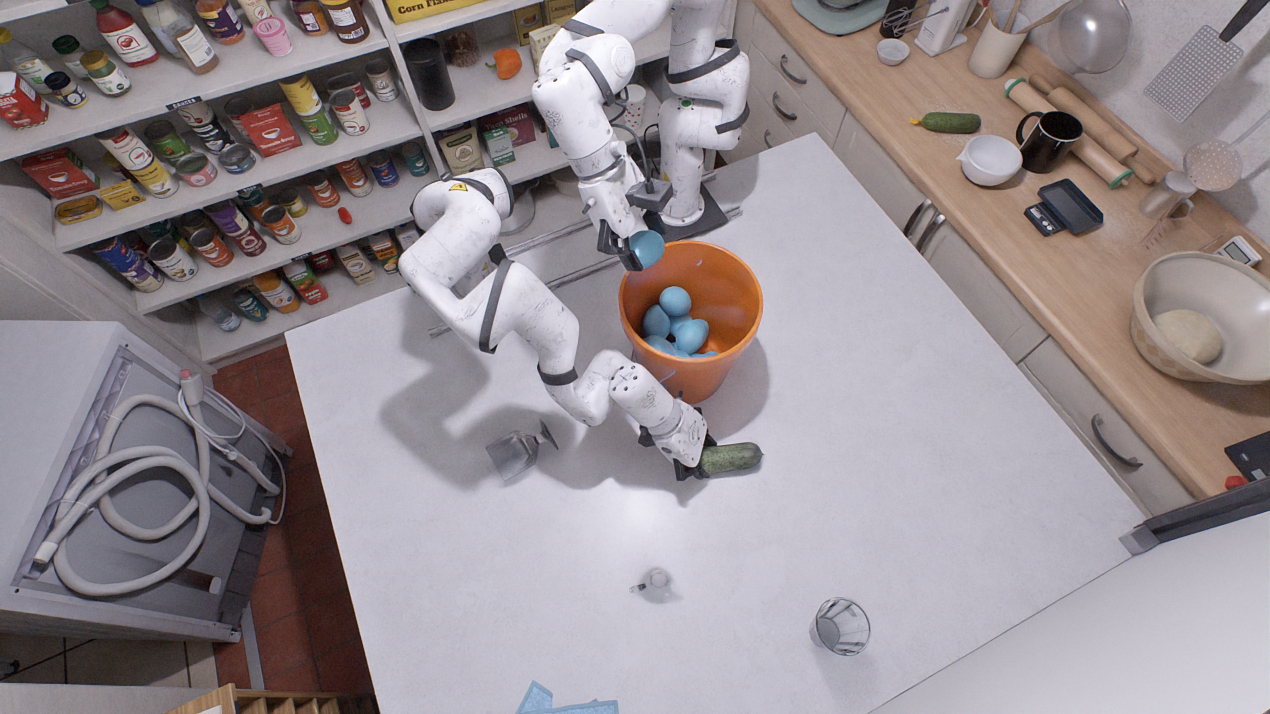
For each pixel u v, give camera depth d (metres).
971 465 1.302
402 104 1.971
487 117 2.179
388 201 2.206
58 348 1.447
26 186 1.758
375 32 1.668
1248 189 1.416
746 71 1.236
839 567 1.213
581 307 1.494
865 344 1.437
